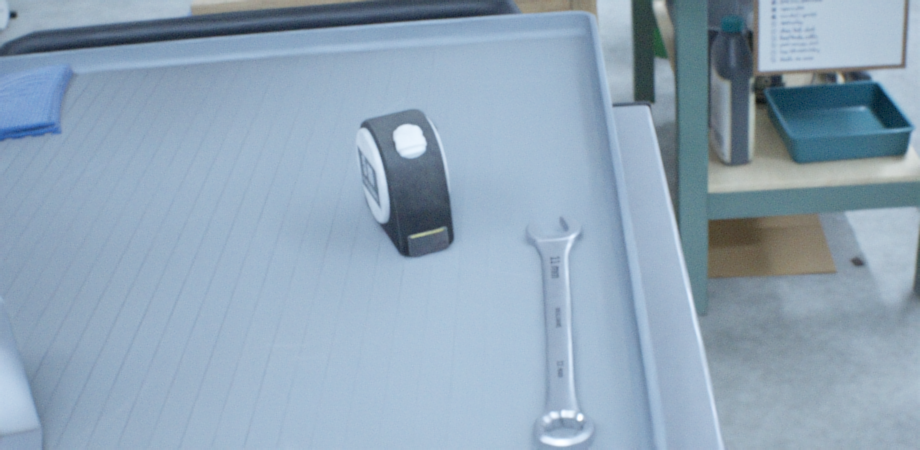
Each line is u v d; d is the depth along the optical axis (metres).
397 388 0.485
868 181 1.968
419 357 0.501
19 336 0.541
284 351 0.514
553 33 0.798
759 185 1.980
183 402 0.488
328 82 0.763
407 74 0.763
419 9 0.869
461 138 0.676
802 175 1.989
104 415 0.485
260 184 0.650
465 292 0.541
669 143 2.664
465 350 0.503
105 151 0.706
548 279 0.537
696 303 2.072
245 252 0.588
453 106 0.715
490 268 0.556
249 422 0.473
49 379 0.510
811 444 1.769
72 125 0.744
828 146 2.003
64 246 0.611
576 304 0.525
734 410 1.857
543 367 0.487
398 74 0.765
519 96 0.719
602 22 3.335
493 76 0.748
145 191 0.656
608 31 3.273
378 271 0.563
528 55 0.772
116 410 0.487
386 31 0.804
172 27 0.884
